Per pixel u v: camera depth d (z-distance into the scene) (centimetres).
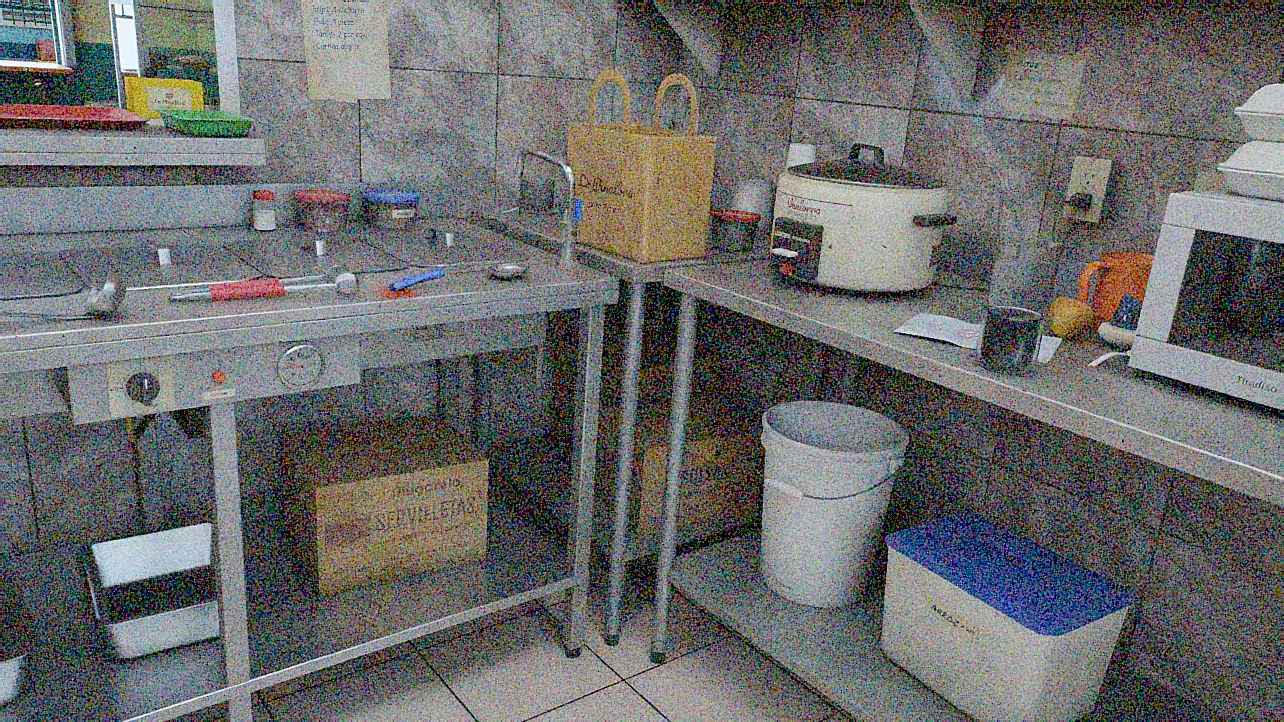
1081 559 195.0
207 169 203.6
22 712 156.1
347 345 159.6
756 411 265.1
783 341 253.3
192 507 222.3
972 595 160.4
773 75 243.7
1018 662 155.7
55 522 205.5
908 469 226.3
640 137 188.3
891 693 172.6
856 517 190.6
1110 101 178.5
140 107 207.5
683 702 203.4
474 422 263.2
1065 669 157.8
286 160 212.9
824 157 234.0
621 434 204.9
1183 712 174.3
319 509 187.3
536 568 209.4
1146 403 130.0
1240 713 175.0
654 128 211.5
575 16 246.5
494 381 263.4
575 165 205.5
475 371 258.7
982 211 202.1
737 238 211.4
